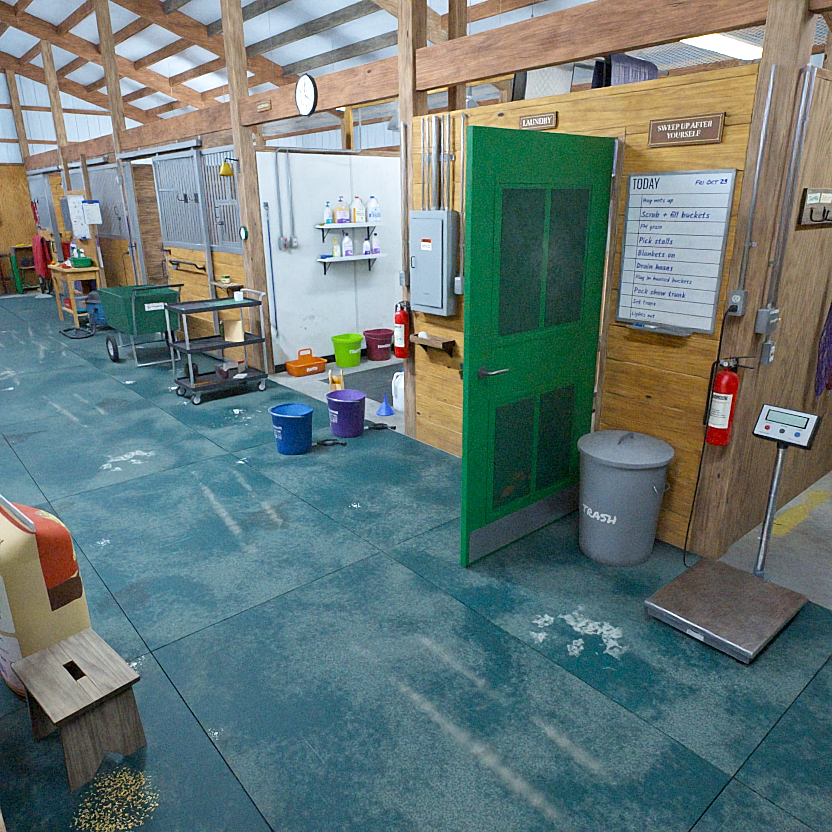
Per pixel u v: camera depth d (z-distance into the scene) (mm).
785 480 3679
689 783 1997
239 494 4003
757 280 2763
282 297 6649
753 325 2821
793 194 2743
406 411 4902
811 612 2809
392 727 2221
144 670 2505
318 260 6775
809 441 2636
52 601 2268
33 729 2164
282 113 5376
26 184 13096
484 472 3072
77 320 9320
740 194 2743
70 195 9530
